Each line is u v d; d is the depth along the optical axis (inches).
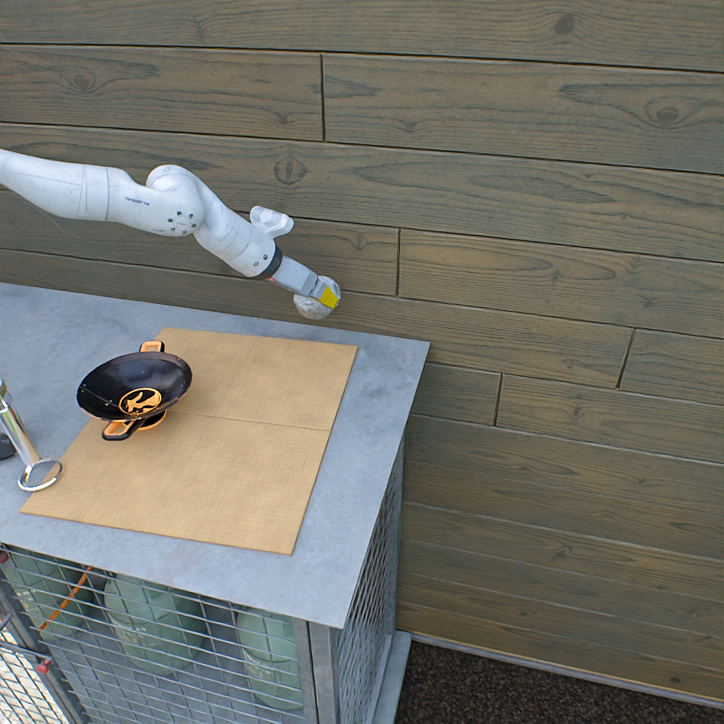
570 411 47.92
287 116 40.15
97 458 36.99
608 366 44.78
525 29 33.87
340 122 39.50
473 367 47.87
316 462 36.69
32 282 54.68
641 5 31.82
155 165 44.71
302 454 37.24
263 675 58.88
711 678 62.66
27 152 46.84
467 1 33.80
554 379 46.61
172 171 33.09
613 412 46.96
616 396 46.07
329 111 39.27
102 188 30.52
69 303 52.16
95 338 47.80
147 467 36.39
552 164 37.67
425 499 57.81
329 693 37.67
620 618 60.68
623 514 52.64
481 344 46.48
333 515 33.66
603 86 34.48
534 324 44.36
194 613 65.15
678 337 42.07
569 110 35.66
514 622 65.37
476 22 34.29
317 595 29.69
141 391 40.18
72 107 43.66
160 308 51.38
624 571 56.64
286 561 31.27
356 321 48.18
